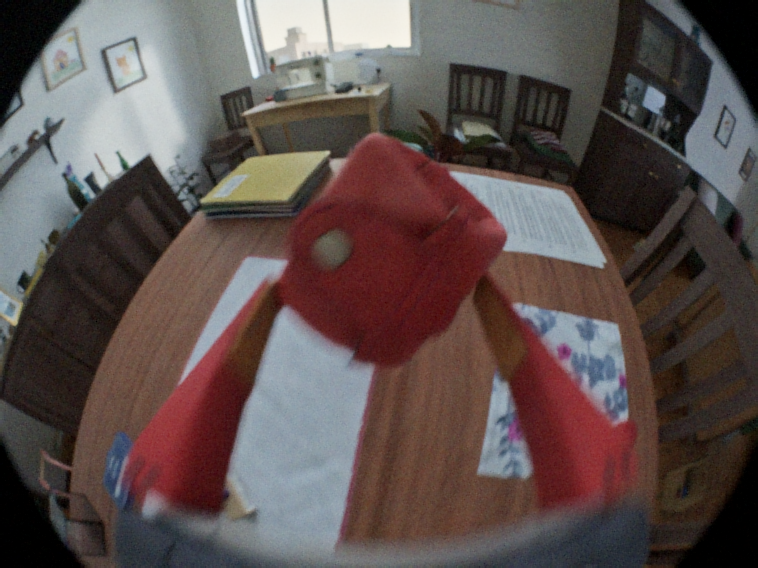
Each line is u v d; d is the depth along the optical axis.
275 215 0.395
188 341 0.254
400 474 0.168
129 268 0.418
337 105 1.215
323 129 1.830
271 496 0.153
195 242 0.379
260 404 0.209
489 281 0.101
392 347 0.100
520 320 0.079
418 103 1.527
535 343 0.069
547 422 0.053
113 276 0.840
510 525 0.124
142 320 0.277
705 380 0.131
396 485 0.162
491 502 0.142
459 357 0.231
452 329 0.250
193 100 1.381
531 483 0.146
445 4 0.859
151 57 0.759
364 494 0.158
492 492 0.148
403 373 0.226
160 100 1.062
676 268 1.132
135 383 0.212
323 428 0.195
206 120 1.621
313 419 0.201
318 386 0.220
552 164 1.197
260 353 0.091
